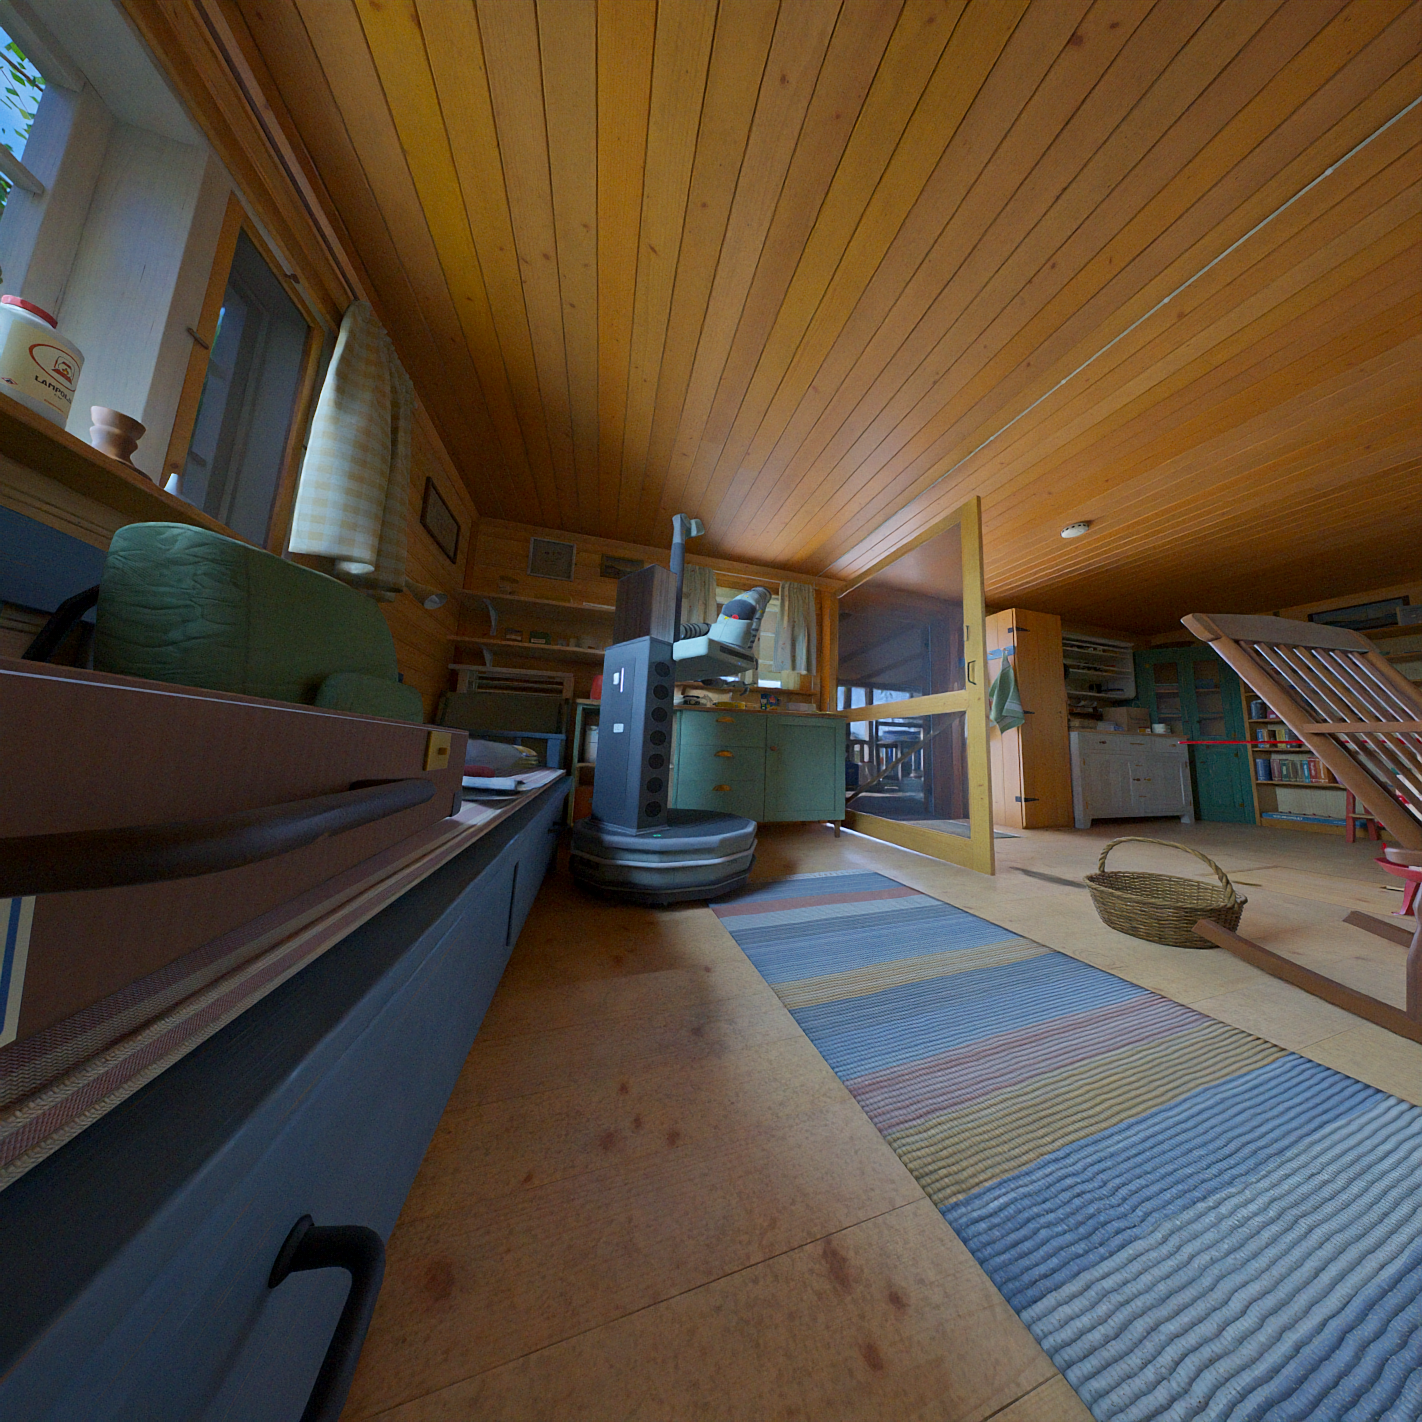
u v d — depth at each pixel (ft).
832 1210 1.248
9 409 1.391
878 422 4.688
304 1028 0.477
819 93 2.366
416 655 5.220
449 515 5.810
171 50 1.995
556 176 2.737
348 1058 0.508
